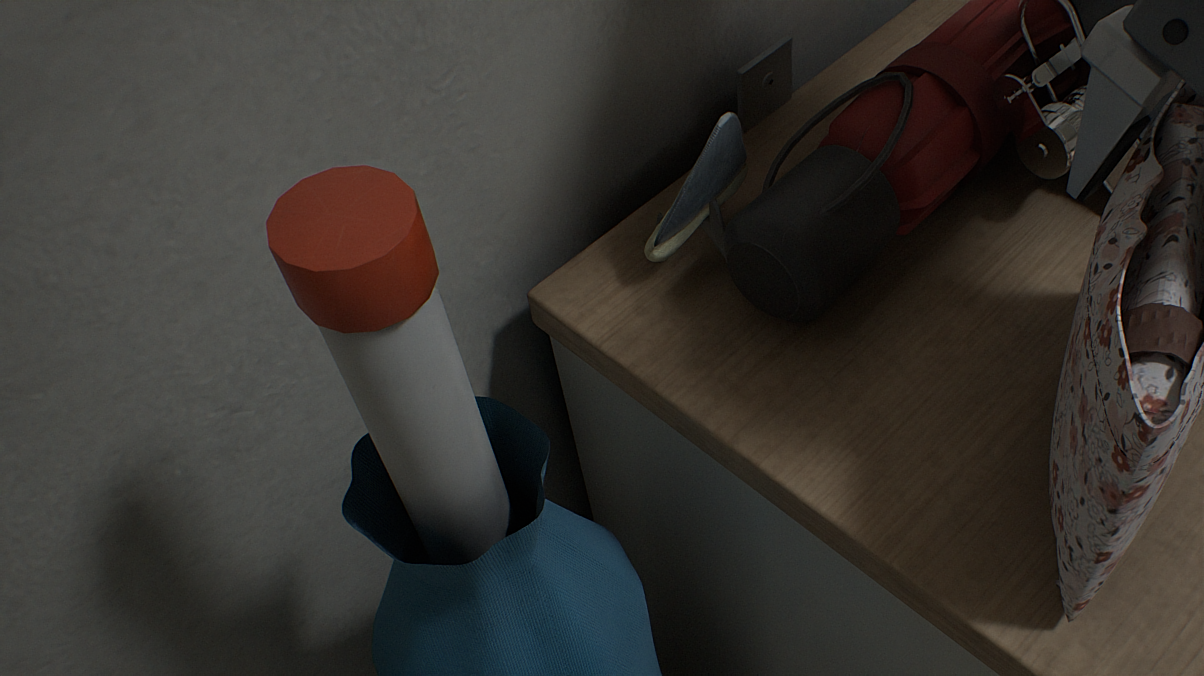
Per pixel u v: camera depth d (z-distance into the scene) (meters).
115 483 0.364
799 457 0.398
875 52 0.517
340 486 0.446
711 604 0.539
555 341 0.467
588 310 0.435
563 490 0.573
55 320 0.318
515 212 0.434
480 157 0.405
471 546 0.341
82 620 0.385
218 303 0.356
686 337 0.428
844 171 0.407
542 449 0.348
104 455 0.355
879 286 0.441
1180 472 0.393
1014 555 0.376
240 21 0.311
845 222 0.400
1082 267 0.445
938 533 0.381
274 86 0.329
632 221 0.461
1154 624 0.362
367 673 0.532
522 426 0.350
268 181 0.345
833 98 0.500
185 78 0.308
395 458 0.306
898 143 0.416
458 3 0.361
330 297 0.251
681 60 0.458
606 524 0.571
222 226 0.342
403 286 0.256
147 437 0.364
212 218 0.338
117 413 0.350
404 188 0.257
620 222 0.461
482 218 0.423
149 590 0.401
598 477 0.535
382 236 0.249
